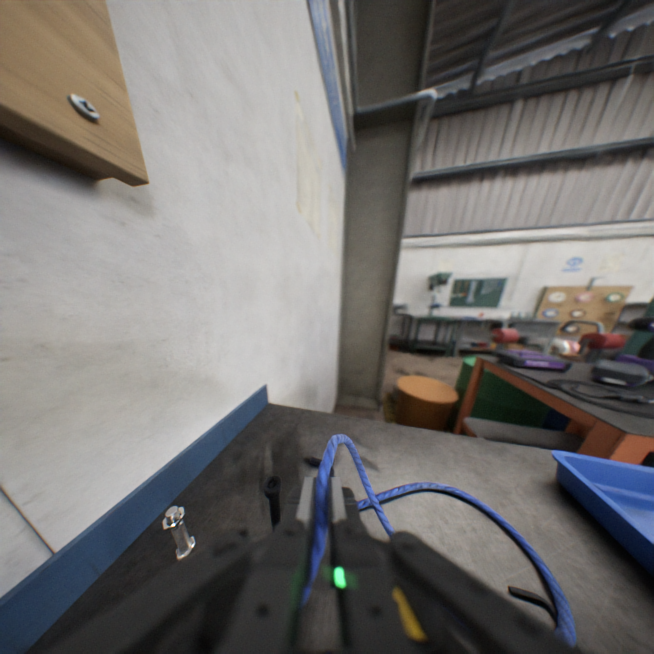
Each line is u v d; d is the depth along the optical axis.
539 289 2.592
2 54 0.068
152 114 0.145
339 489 0.089
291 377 0.486
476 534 0.162
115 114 0.098
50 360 0.108
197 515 0.174
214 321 0.223
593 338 0.850
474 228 2.675
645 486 0.191
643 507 0.183
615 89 2.010
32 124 0.077
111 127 0.097
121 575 0.136
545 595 0.129
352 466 0.227
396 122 0.937
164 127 0.154
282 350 0.417
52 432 0.112
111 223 0.128
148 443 0.164
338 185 0.836
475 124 2.355
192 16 0.168
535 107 2.201
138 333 0.149
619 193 2.227
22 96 0.073
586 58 1.996
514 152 2.343
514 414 0.792
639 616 0.120
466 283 2.739
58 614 0.117
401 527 0.166
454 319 2.460
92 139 0.091
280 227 0.358
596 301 2.432
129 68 0.130
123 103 0.101
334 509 0.074
